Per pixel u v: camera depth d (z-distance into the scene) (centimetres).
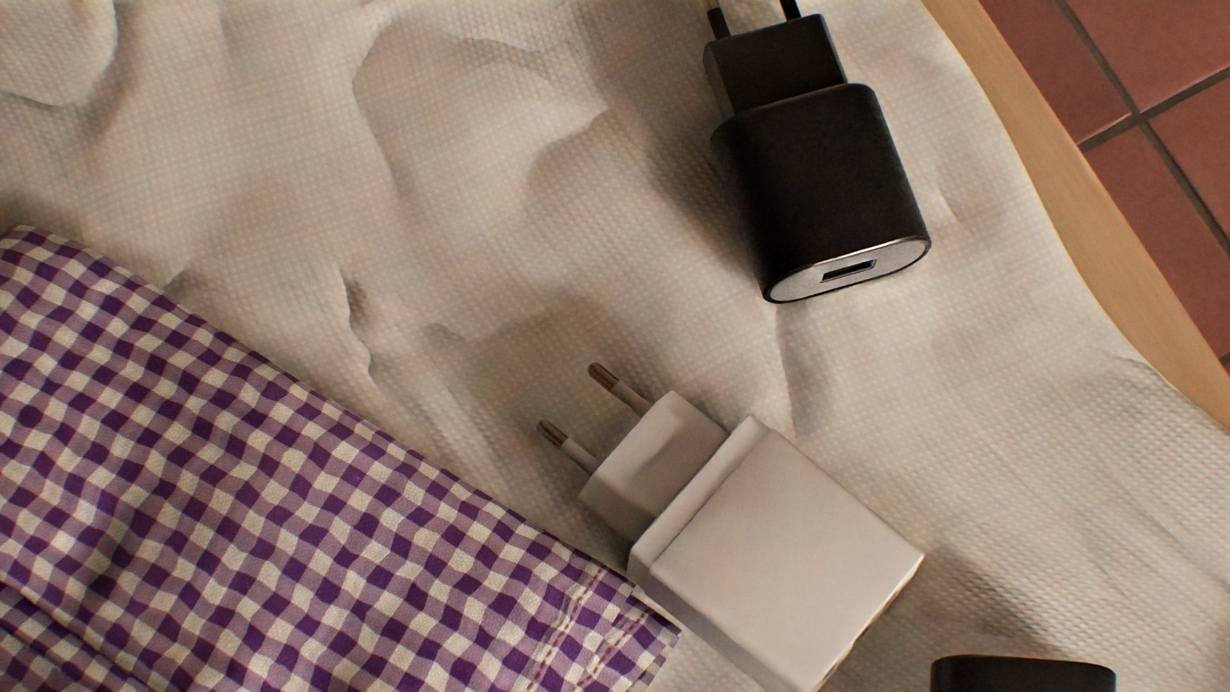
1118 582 68.6
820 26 71.4
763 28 71.4
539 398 69.9
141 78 72.6
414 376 70.0
